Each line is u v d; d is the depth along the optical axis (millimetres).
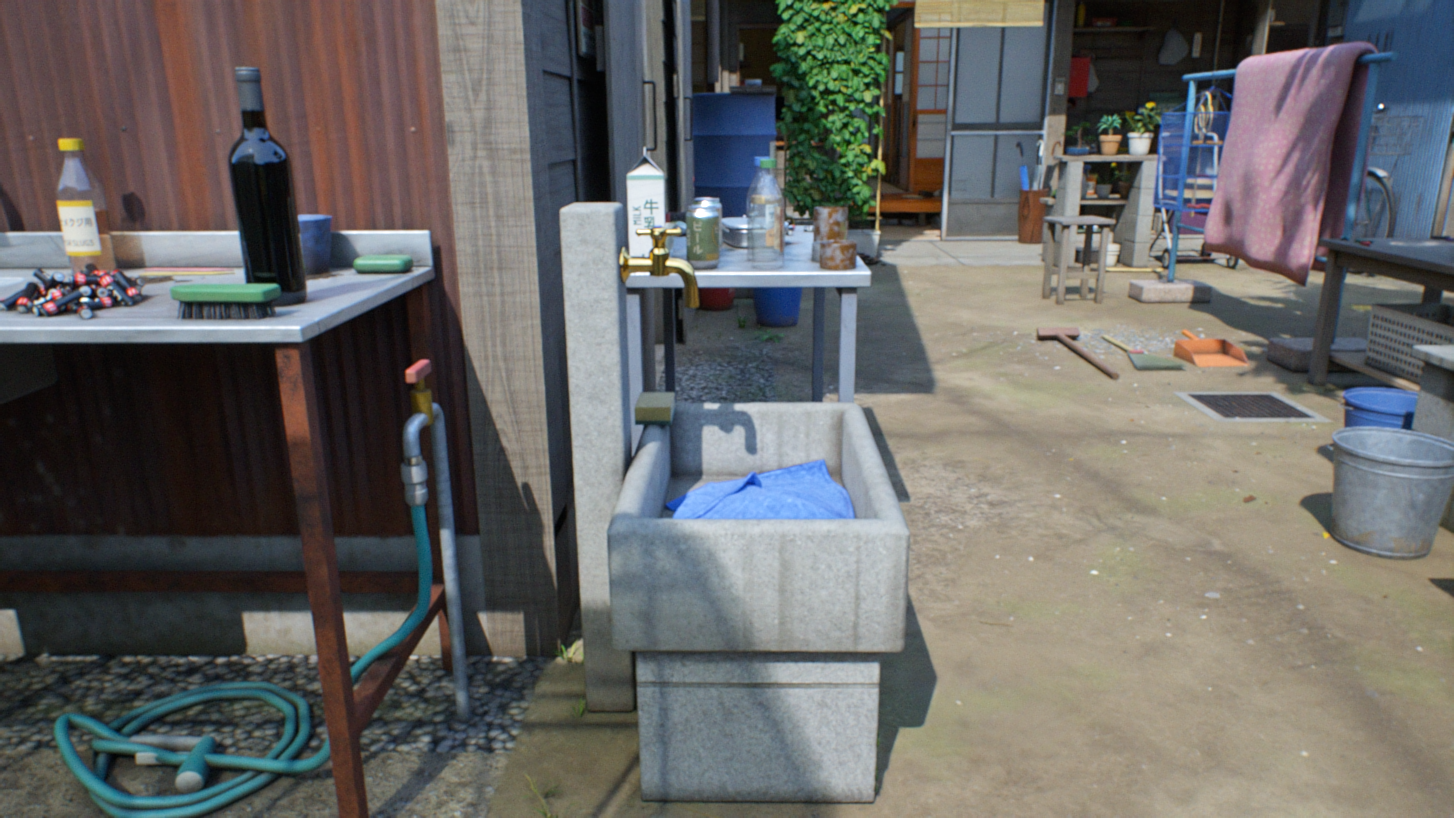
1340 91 3823
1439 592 2107
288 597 1858
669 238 2222
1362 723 1652
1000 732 1635
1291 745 1596
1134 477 2798
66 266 1665
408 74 1595
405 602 1855
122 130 1628
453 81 1593
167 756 1541
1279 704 1708
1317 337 3719
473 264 1674
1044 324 4916
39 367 1554
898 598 1337
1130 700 1722
